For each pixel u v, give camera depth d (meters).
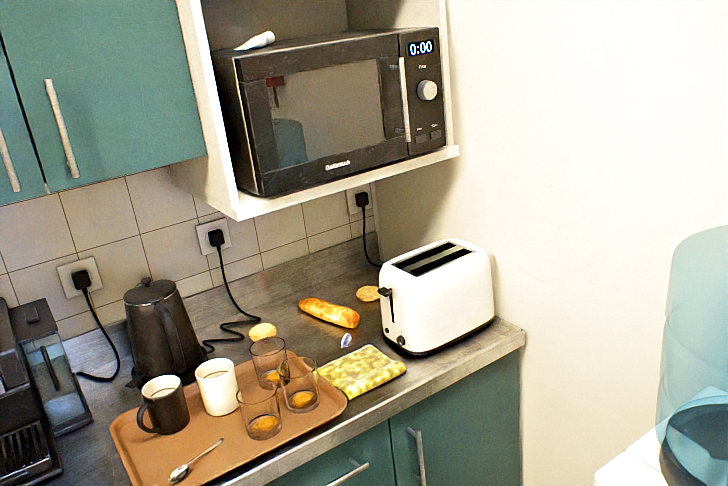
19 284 1.367
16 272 1.357
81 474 1.146
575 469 1.481
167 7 1.094
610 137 1.123
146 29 1.084
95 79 1.058
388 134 1.304
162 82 1.123
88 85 1.054
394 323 1.410
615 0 1.033
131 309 1.335
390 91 1.278
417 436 1.304
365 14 1.580
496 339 1.424
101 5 1.033
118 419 1.262
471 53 1.357
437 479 1.446
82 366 1.487
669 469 0.868
